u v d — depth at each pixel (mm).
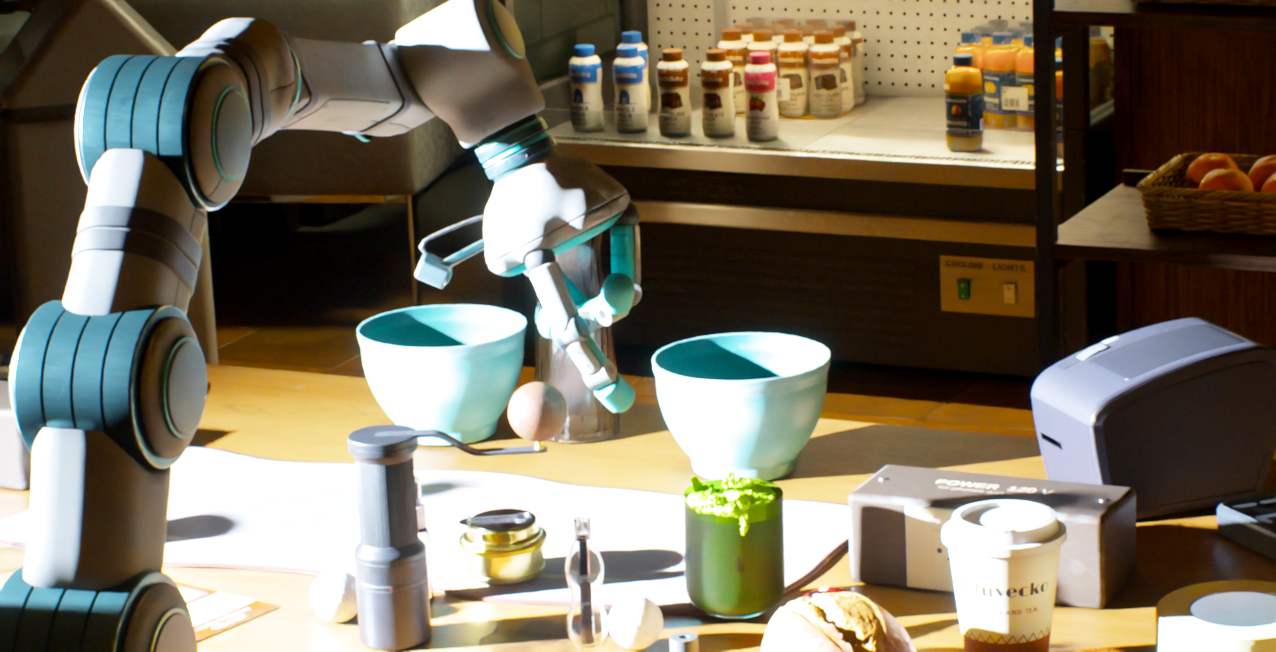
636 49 7058
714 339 3239
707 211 6856
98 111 2330
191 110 2320
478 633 2797
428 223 8346
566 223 2704
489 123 2724
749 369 3246
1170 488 3000
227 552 3015
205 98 2323
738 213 6828
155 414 2254
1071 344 6606
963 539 2616
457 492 3158
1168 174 4895
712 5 7474
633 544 2993
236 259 8074
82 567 2246
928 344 6744
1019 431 6466
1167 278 6618
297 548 3021
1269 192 4733
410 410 3280
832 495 3108
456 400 3267
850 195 6736
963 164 6610
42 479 2261
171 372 2261
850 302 6794
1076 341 6600
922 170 6649
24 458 3220
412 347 3248
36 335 2270
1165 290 6625
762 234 6839
